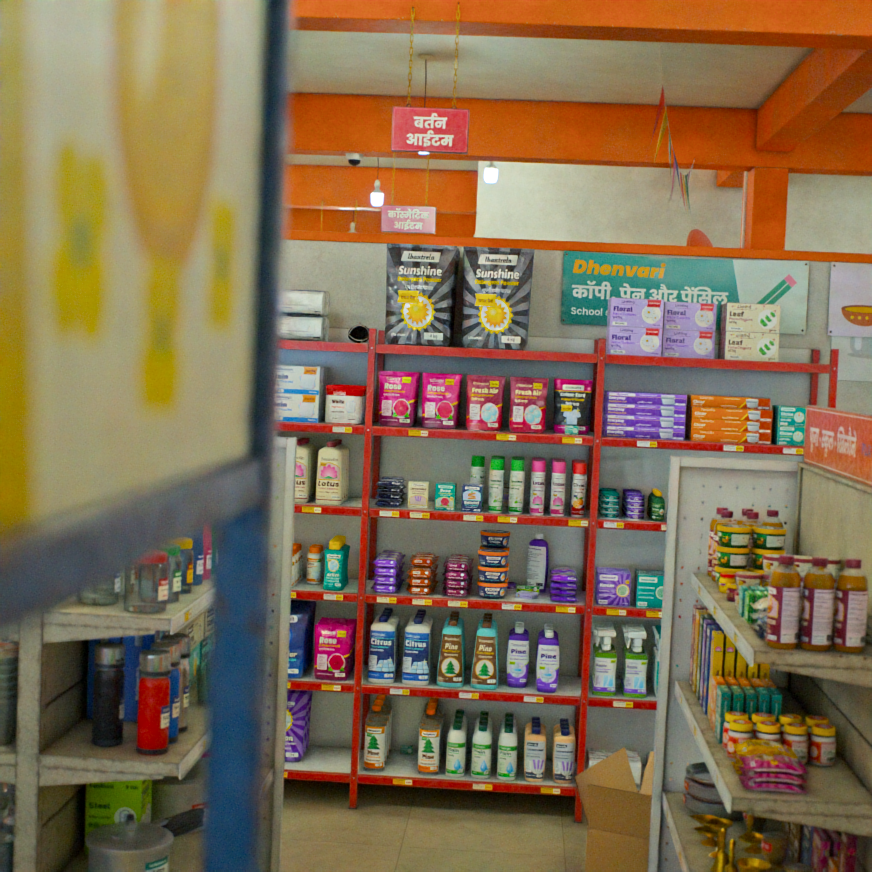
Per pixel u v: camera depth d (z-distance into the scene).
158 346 0.598
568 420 5.850
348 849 5.388
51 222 0.457
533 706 6.209
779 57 7.155
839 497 3.862
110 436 0.534
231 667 0.816
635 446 5.737
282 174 0.808
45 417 0.460
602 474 6.146
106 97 0.508
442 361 6.163
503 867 5.269
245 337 0.783
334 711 6.260
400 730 6.247
